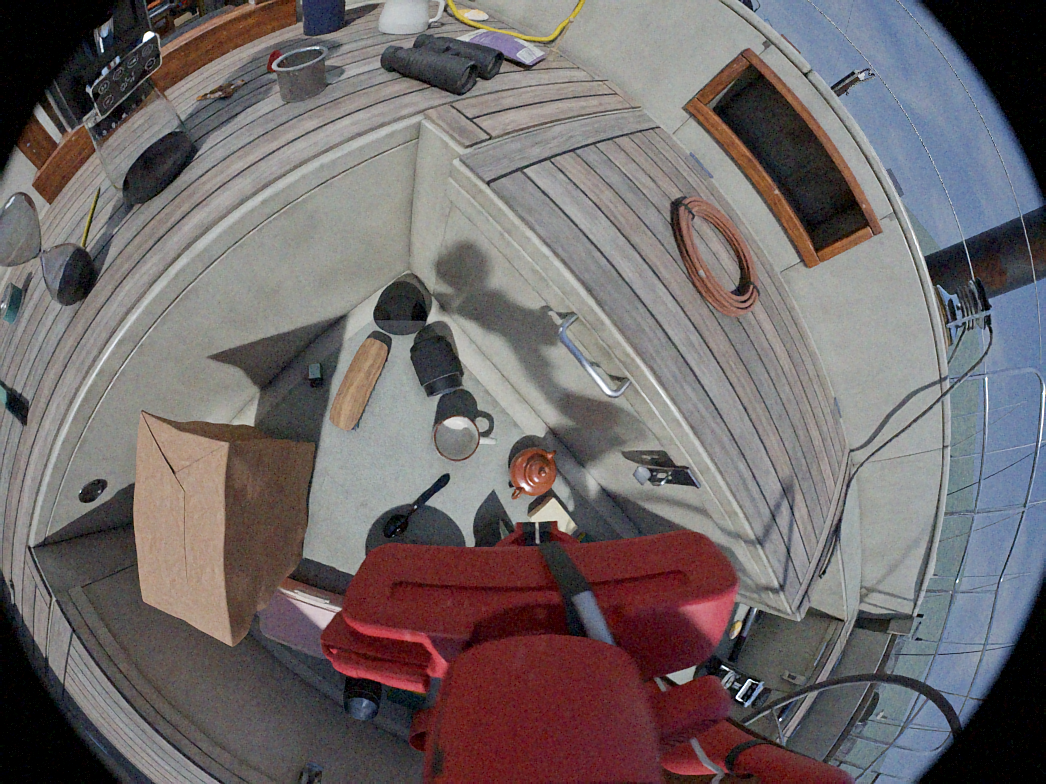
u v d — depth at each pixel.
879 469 0.507
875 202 0.261
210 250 0.216
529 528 0.206
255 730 0.204
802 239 0.432
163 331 0.217
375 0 0.328
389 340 0.650
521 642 0.080
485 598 0.128
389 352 0.647
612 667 0.071
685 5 0.234
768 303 0.460
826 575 0.587
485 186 0.312
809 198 0.474
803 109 0.256
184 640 0.239
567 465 0.736
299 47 0.248
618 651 0.080
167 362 0.250
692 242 0.371
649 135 0.437
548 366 0.535
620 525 0.758
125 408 0.203
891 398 0.417
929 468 0.346
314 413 0.576
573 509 0.723
